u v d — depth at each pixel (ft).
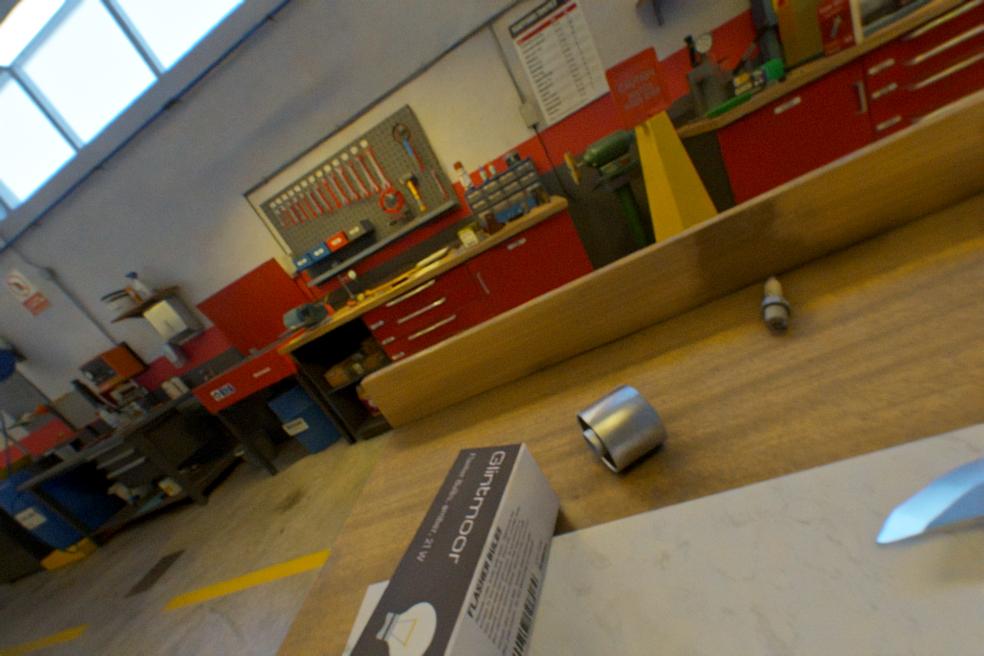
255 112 7.731
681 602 0.510
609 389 1.038
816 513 0.525
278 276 8.832
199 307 9.354
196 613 5.709
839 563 0.465
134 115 8.000
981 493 0.428
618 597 0.554
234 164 8.201
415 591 0.528
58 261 9.648
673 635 0.483
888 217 1.038
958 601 0.392
